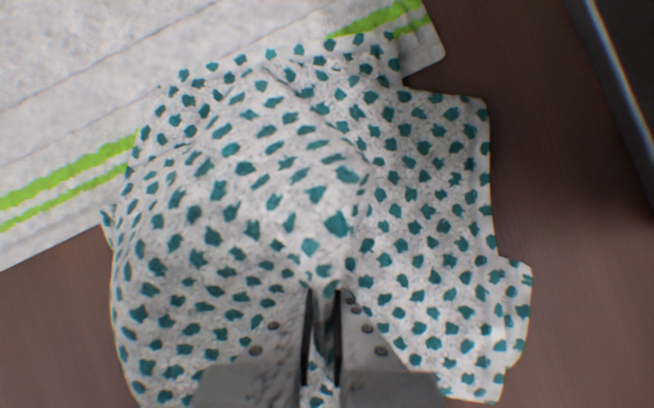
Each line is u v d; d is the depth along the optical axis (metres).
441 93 0.167
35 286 0.180
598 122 0.162
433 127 0.150
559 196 0.163
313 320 0.109
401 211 0.146
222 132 0.114
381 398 0.069
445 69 0.167
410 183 0.149
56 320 0.180
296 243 0.096
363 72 0.162
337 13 0.168
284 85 0.126
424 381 0.073
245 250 0.106
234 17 0.171
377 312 0.144
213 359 0.133
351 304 0.104
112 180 0.175
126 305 0.118
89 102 0.176
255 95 0.120
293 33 0.169
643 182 0.155
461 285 0.146
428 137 0.151
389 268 0.140
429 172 0.151
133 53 0.175
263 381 0.072
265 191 0.098
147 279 0.113
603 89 0.157
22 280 0.181
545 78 0.164
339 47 0.163
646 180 0.153
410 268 0.142
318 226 0.089
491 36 0.165
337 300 0.107
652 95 0.133
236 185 0.104
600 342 0.162
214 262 0.109
